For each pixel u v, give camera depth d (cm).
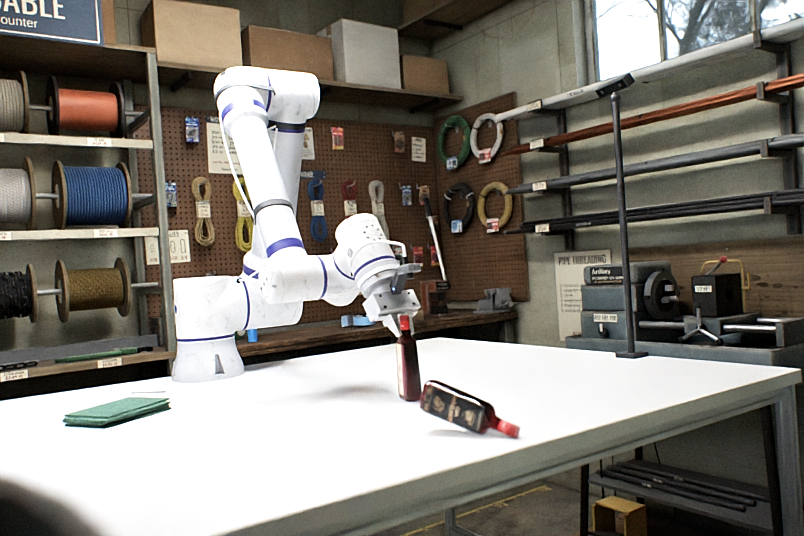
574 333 335.4
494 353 202.6
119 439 124.0
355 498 85.3
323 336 296.3
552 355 190.8
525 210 358.3
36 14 249.1
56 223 277.7
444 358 199.2
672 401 124.6
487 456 97.9
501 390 145.6
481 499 336.9
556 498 331.4
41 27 249.9
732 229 268.2
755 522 220.9
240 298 192.9
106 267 304.2
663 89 288.9
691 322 236.9
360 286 145.4
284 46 326.4
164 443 118.7
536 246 353.4
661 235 293.9
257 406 146.2
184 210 323.6
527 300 357.8
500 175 368.5
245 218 333.8
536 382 152.1
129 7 313.6
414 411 130.8
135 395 170.9
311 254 361.9
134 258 307.4
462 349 216.5
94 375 299.9
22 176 257.9
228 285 193.0
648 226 298.8
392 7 399.7
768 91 238.0
